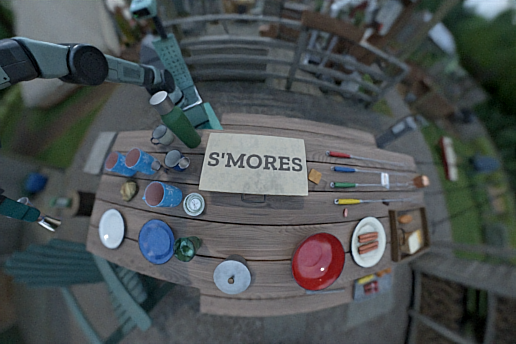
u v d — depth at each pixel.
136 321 0.356
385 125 1.811
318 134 1.002
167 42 0.356
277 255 0.430
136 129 1.379
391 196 0.544
